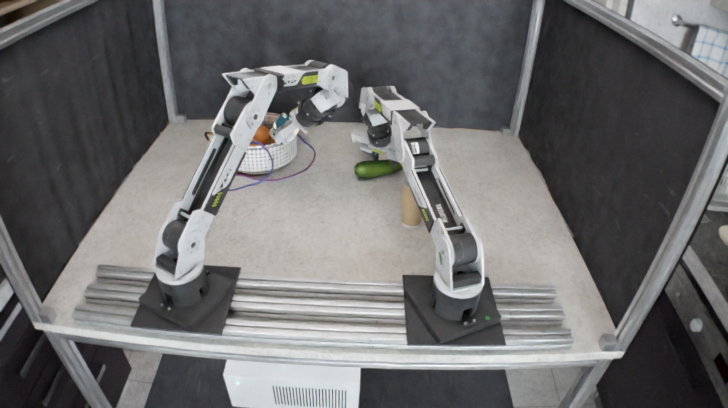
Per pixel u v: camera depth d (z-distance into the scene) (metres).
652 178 0.830
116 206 1.210
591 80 1.081
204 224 0.851
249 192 1.286
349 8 1.427
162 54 1.480
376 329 0.880
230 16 1.436
